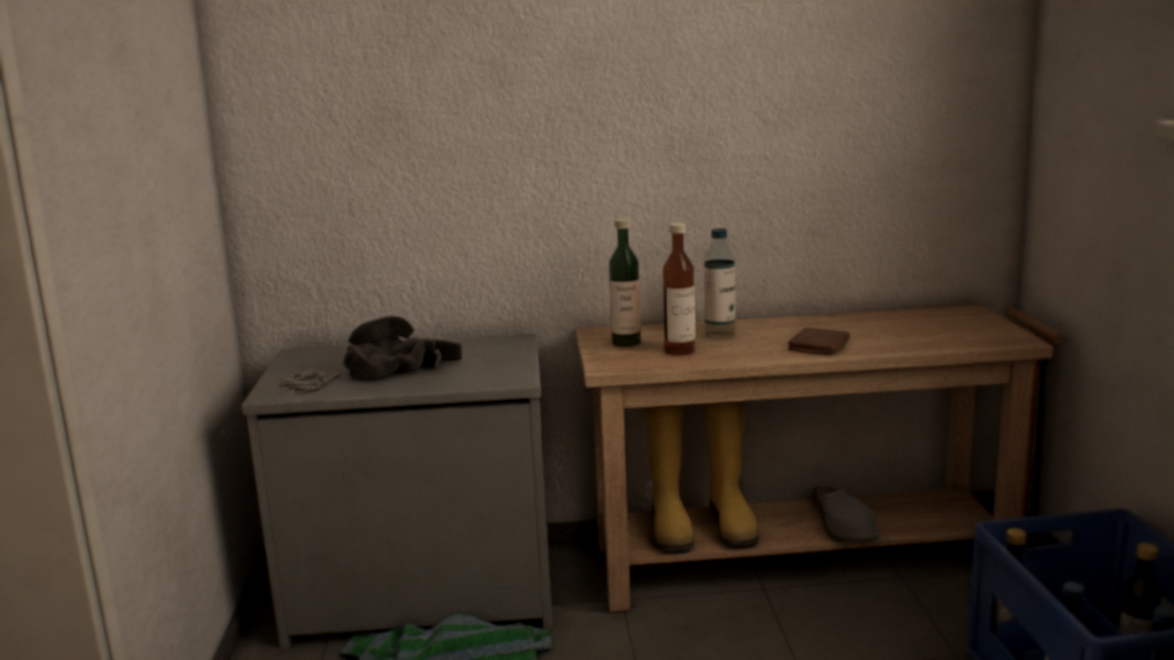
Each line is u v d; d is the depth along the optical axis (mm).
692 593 2237
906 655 1985
